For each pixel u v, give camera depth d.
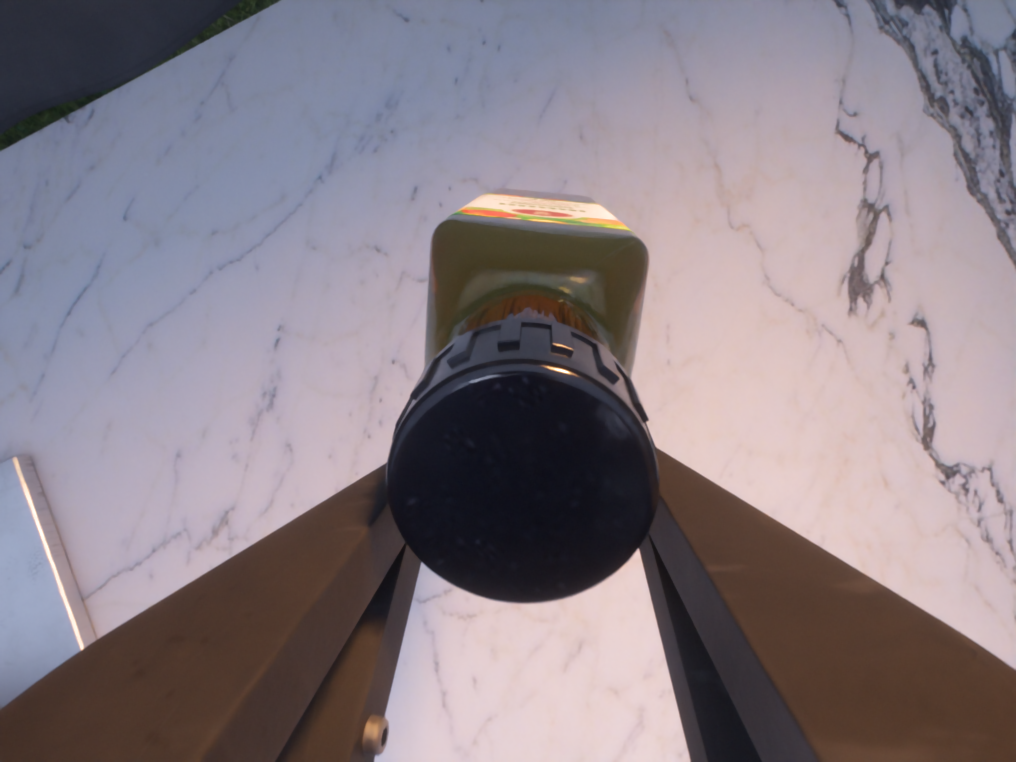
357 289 0.442
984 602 0.379
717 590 0.062
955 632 0.053
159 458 0.442
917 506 0.389
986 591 0.379
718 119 0.430
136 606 0.431
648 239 0.425
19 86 0.456
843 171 0.418
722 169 0.426
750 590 0.061
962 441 0.391
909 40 0.424
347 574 0.072
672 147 0.431
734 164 0.425
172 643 0.058
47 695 0.052
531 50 0.450
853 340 0.404
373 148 0.453
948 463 0.390
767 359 0.408
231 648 0.058
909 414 0.396
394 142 0.452
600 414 0.070
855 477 0.394
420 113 0.453
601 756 0.390
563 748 0.393
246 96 0.468
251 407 0.439
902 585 0.384
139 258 0.461
